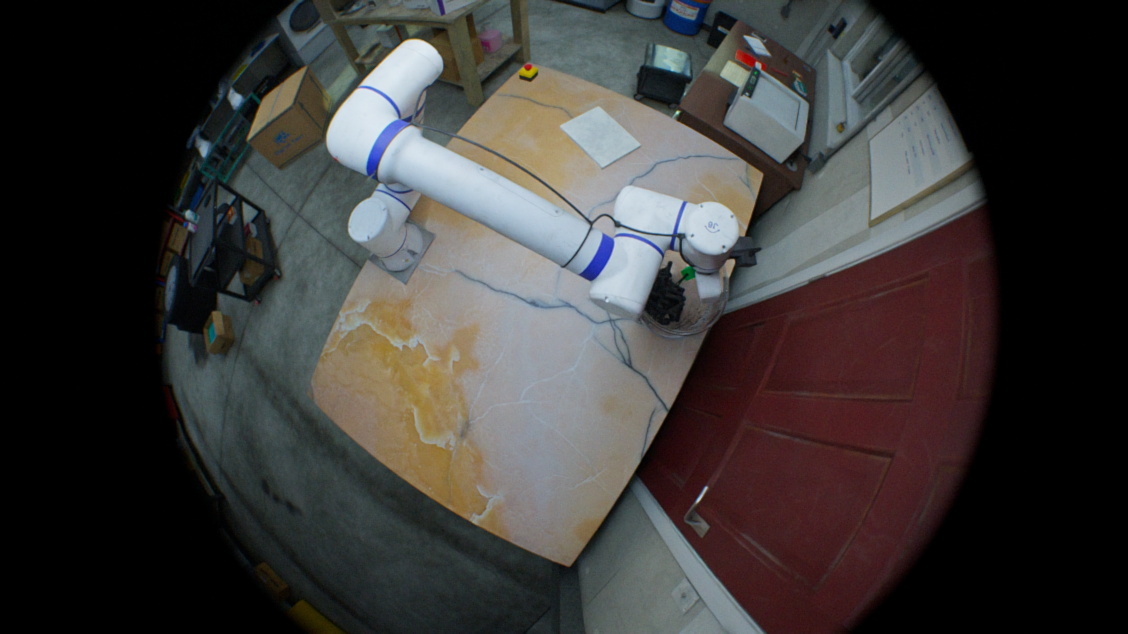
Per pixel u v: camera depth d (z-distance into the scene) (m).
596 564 1.167
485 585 1.583
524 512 1.058
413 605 1.484
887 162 0.614
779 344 0.989
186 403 1.474
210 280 1.640
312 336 1.785
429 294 1.169
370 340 1.127
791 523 0.491
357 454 1.684
